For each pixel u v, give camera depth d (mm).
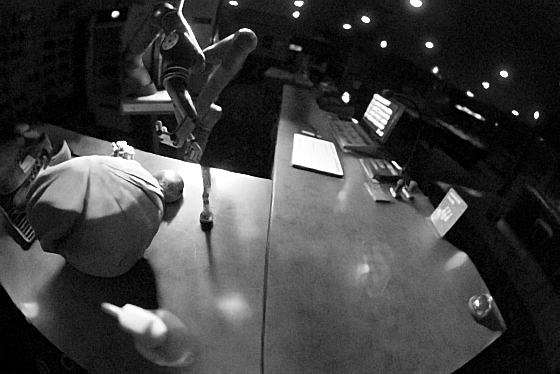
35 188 125
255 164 2325
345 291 361
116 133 1996
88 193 183
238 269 355
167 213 414
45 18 759
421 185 2997
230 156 2328
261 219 495
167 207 429
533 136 2883
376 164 921
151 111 778
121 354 117
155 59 873
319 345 246
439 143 6886
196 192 508
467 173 4549
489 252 1720
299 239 469
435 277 416
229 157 2304
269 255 407
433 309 322
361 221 581
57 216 125
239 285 324
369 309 325
